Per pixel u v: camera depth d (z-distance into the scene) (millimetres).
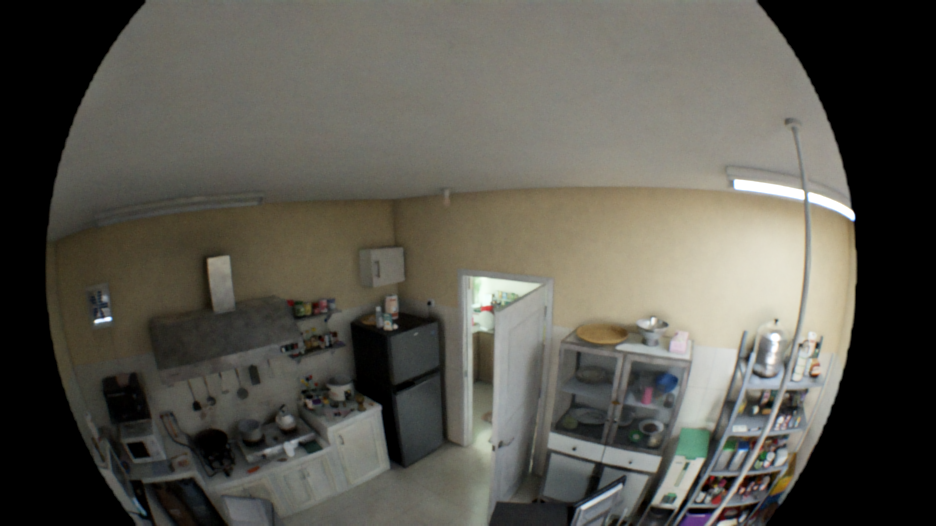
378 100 553
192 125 448
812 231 1036
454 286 3286
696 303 1855
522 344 2302
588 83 452
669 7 179
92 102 111
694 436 1712
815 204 916
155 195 1037
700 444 1592
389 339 2850
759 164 682
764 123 356
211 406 2183
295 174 1311
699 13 160
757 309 1497
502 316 1981
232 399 2363
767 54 135
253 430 2353
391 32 310
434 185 2308
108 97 153
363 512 2368
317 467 2420
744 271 1568
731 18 127
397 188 2407
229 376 2359
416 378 3105
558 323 2619
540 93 527
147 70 183
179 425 1874
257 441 2199
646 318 2129
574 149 1012
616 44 302
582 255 2421
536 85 489
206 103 378
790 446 963
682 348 1676
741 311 1598
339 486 2586
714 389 1743
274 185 1565
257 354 2112
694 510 1550
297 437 2437
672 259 1957
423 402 3199
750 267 1529
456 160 1287
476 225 3026
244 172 1062
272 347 2210
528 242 2712
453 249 3235
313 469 2384
